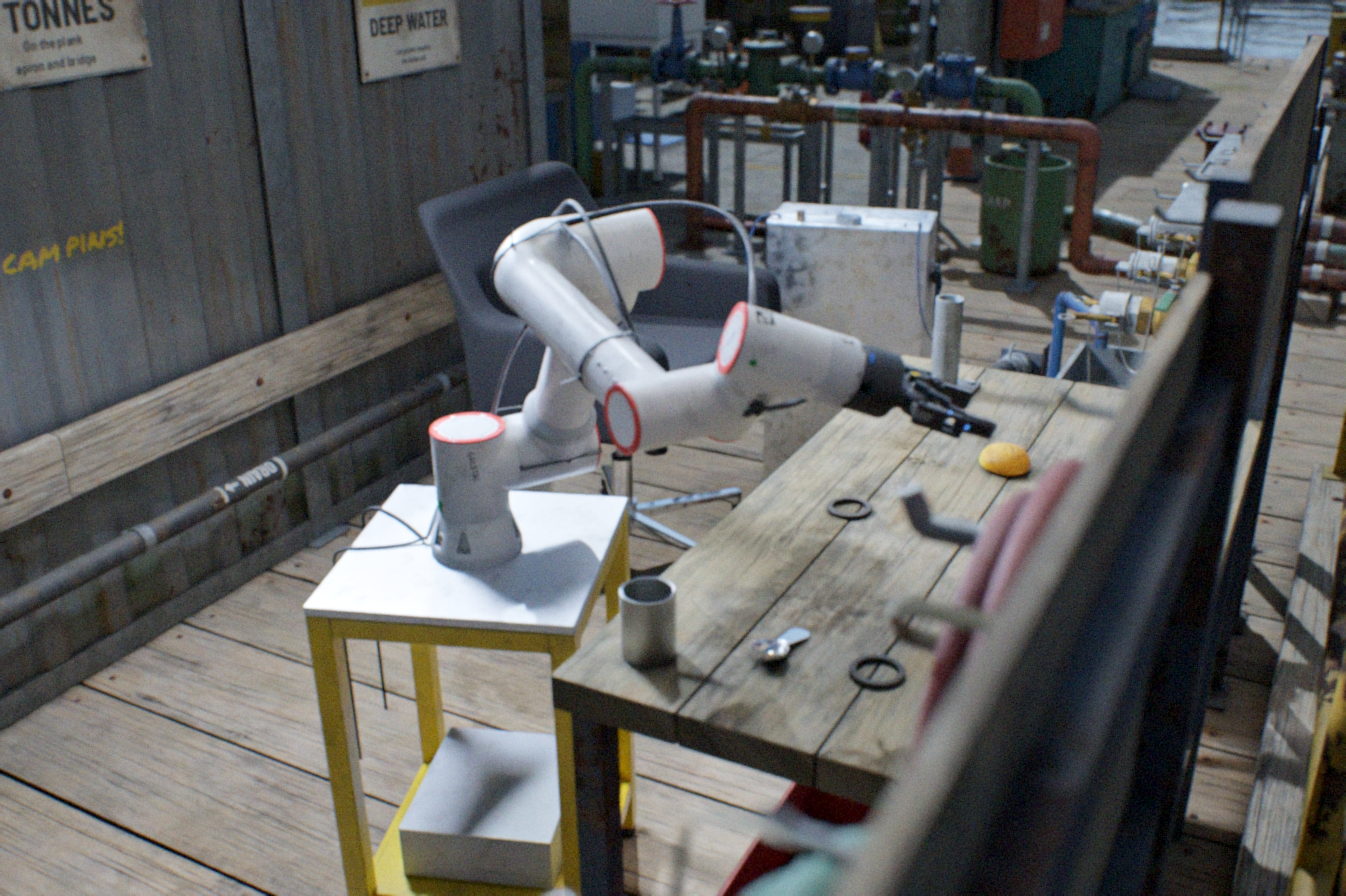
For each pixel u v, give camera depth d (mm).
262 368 3334
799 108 6080
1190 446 782
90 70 2769
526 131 4307
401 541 2137
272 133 3275
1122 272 5670
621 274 1758
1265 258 851
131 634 3155
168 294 3098
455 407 4196
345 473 3772
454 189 4011
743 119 6293
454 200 3161
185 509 3148
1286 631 2923
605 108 7404
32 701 2925
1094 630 590
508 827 2182
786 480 1954
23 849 2502
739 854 2488
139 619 3172
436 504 2264
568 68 6274
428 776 2310
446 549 2048
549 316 1581
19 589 2782
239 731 2864
